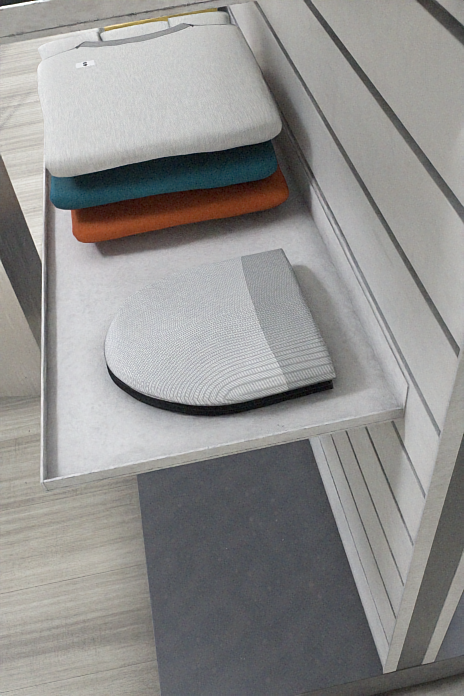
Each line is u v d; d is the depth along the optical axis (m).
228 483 1.273
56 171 0.775
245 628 1.088
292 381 0.665
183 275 0.775
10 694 1.164
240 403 0.680
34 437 1.539
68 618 1.248
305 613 1.095
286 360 0.673
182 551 1.188
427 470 0.625
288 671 1.037
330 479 1.165
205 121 0.793
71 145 0.786
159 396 0.672
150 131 0.789
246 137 0.793
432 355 0.553
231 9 1.213
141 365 0.686
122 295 0.821
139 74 0.895
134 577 1.291
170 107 0.824
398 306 0.615
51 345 0.774
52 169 0.772
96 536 1.357
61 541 1.356
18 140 2.467
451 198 0.465
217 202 0.853
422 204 0.510
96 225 0.840
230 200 0.855
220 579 1.147
